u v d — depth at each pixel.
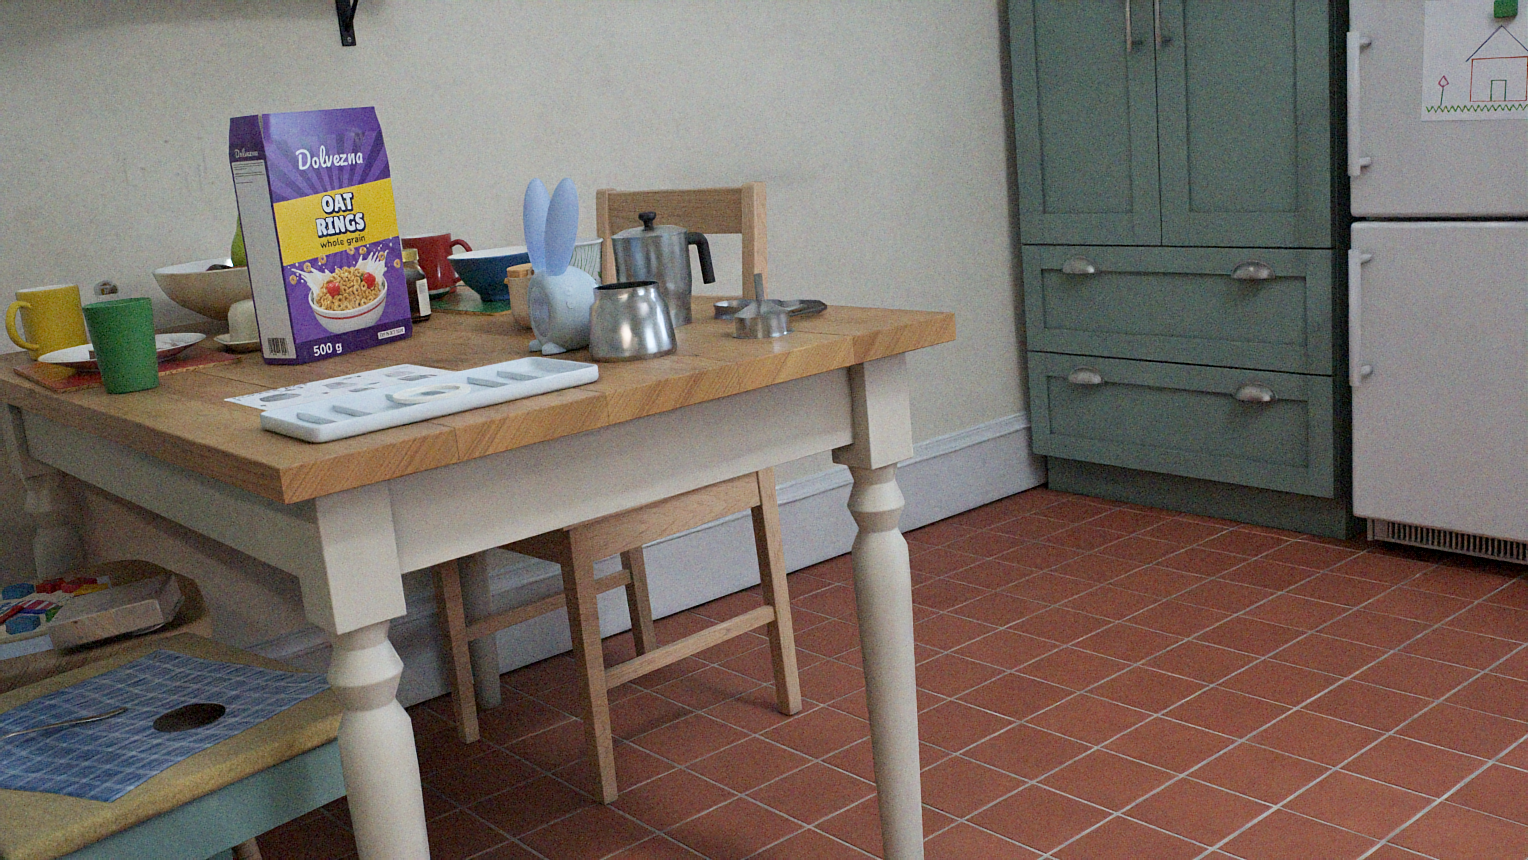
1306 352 3.040
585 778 2.332
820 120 3.181
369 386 1.563
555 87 2.759
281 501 1.220
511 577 2.796
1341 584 2.864
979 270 3.551
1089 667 2.579
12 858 1.233
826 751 2.347
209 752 1.400
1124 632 2.725
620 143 2.864
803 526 3.248
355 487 1.252
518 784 2.336
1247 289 3.123
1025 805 2.111
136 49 2.283
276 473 1.215
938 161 3.422
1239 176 3.082
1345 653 2.535
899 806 1.810
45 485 2.128
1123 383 3.422
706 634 2.346
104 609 1.736
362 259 1.842
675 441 1.543
